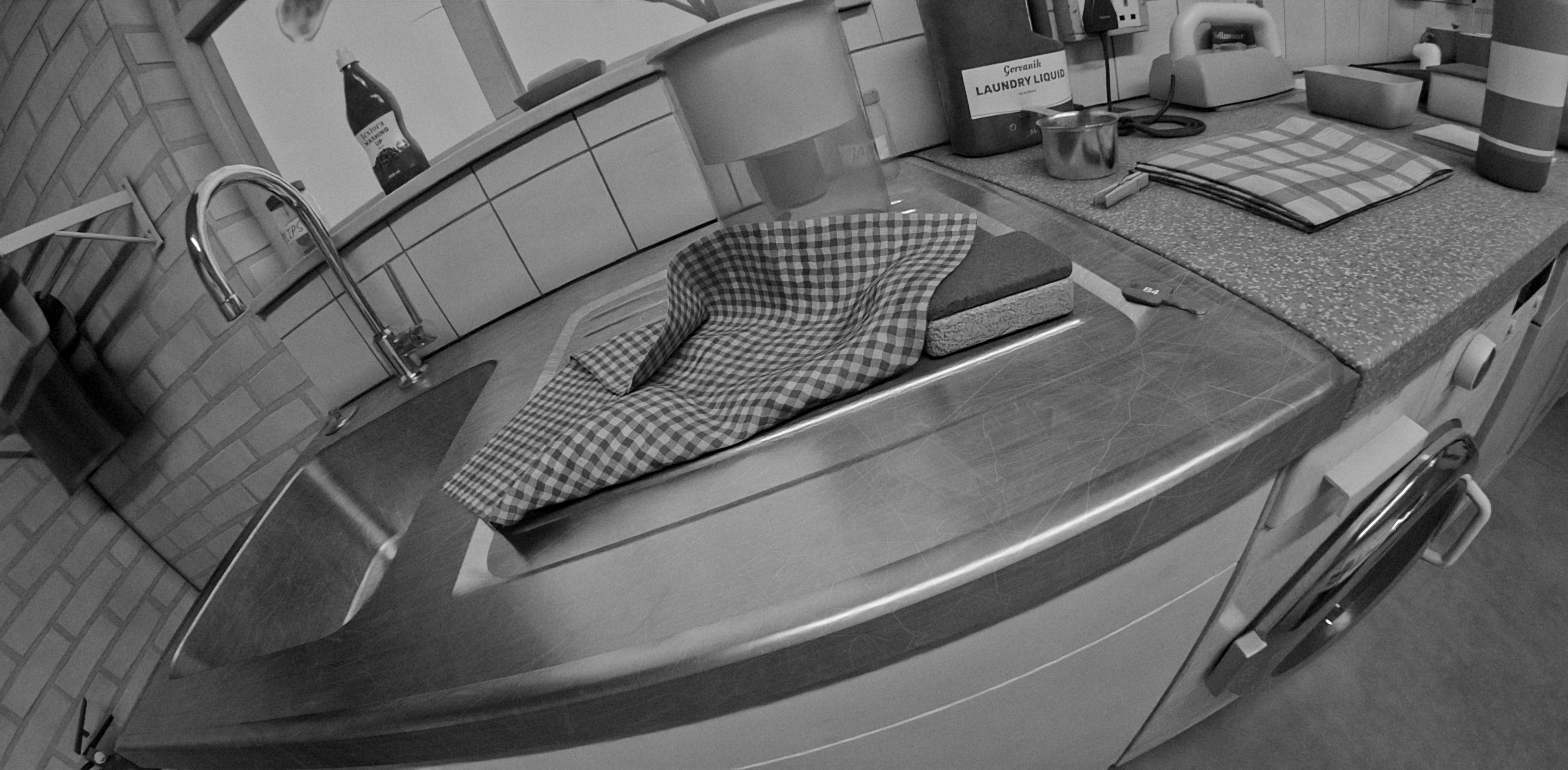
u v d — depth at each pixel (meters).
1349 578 0.329
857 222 0.333
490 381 0.488
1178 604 0.297
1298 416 0.166
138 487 0.661
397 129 0.527
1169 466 0.171
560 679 0.183
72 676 0.438
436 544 0.289
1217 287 0.240
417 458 0.598
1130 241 0.314
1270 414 0.168
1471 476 0.321
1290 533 0.311
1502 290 0.165
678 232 0.666
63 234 0.293
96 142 0.341
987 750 0.382
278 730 0.190
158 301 0.506
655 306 0.499
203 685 0.241
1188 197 0.334
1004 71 0.486
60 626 0.450
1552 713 0.306
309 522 0.534
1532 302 0.246
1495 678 0.427
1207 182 0.321
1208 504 0.183
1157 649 0.340
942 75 0.517
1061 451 0.198
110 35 0.275
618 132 0.578
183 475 0.681
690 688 0.182
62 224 0.291
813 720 0.271
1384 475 0.247
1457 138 0.270
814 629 0.174
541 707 0.178
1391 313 0.174
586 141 0.577
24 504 0.435
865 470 0.227
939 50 0.494
